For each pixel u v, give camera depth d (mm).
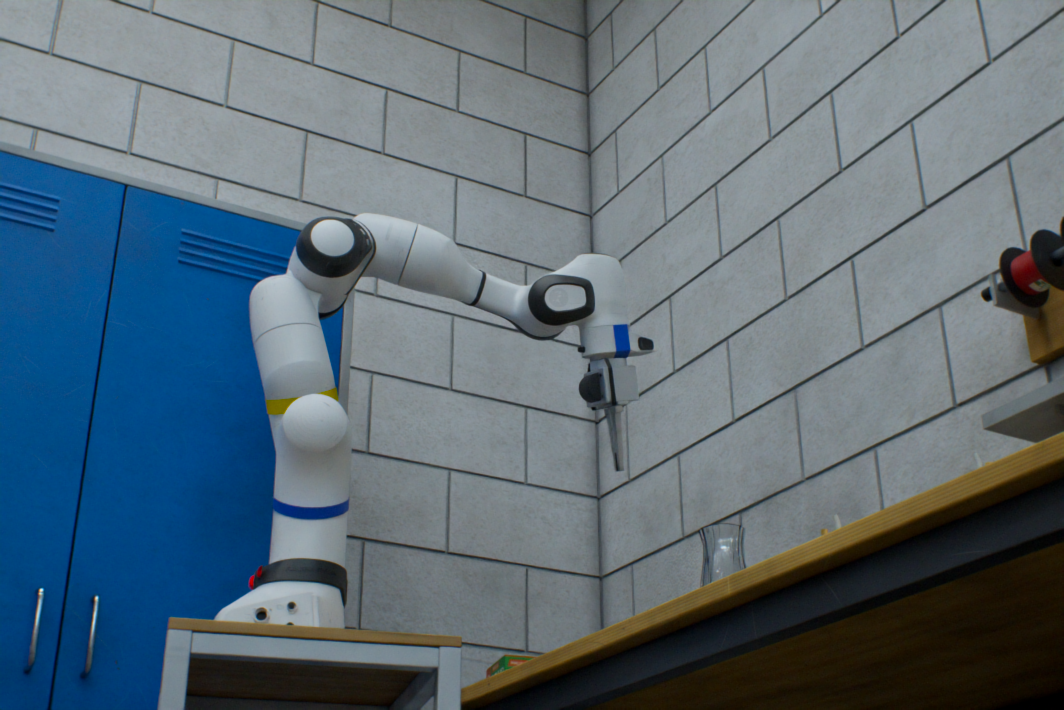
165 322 2404
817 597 1410
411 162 3427
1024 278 2085
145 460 2287
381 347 3162
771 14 3103
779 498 2699
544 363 3381
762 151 3015
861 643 1683
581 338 2362
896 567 1320
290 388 2121
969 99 2470
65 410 2251
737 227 3037
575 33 3906
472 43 3686
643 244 3382
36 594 2109
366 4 3551
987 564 1245
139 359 2352
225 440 2373
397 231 2278
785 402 2750
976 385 2303
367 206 3299
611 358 2340
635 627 1638
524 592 3095
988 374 2285
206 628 1746
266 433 2418
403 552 2982
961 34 2527
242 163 3169
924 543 1294
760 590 1471
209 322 2447
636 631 1634
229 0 3335
